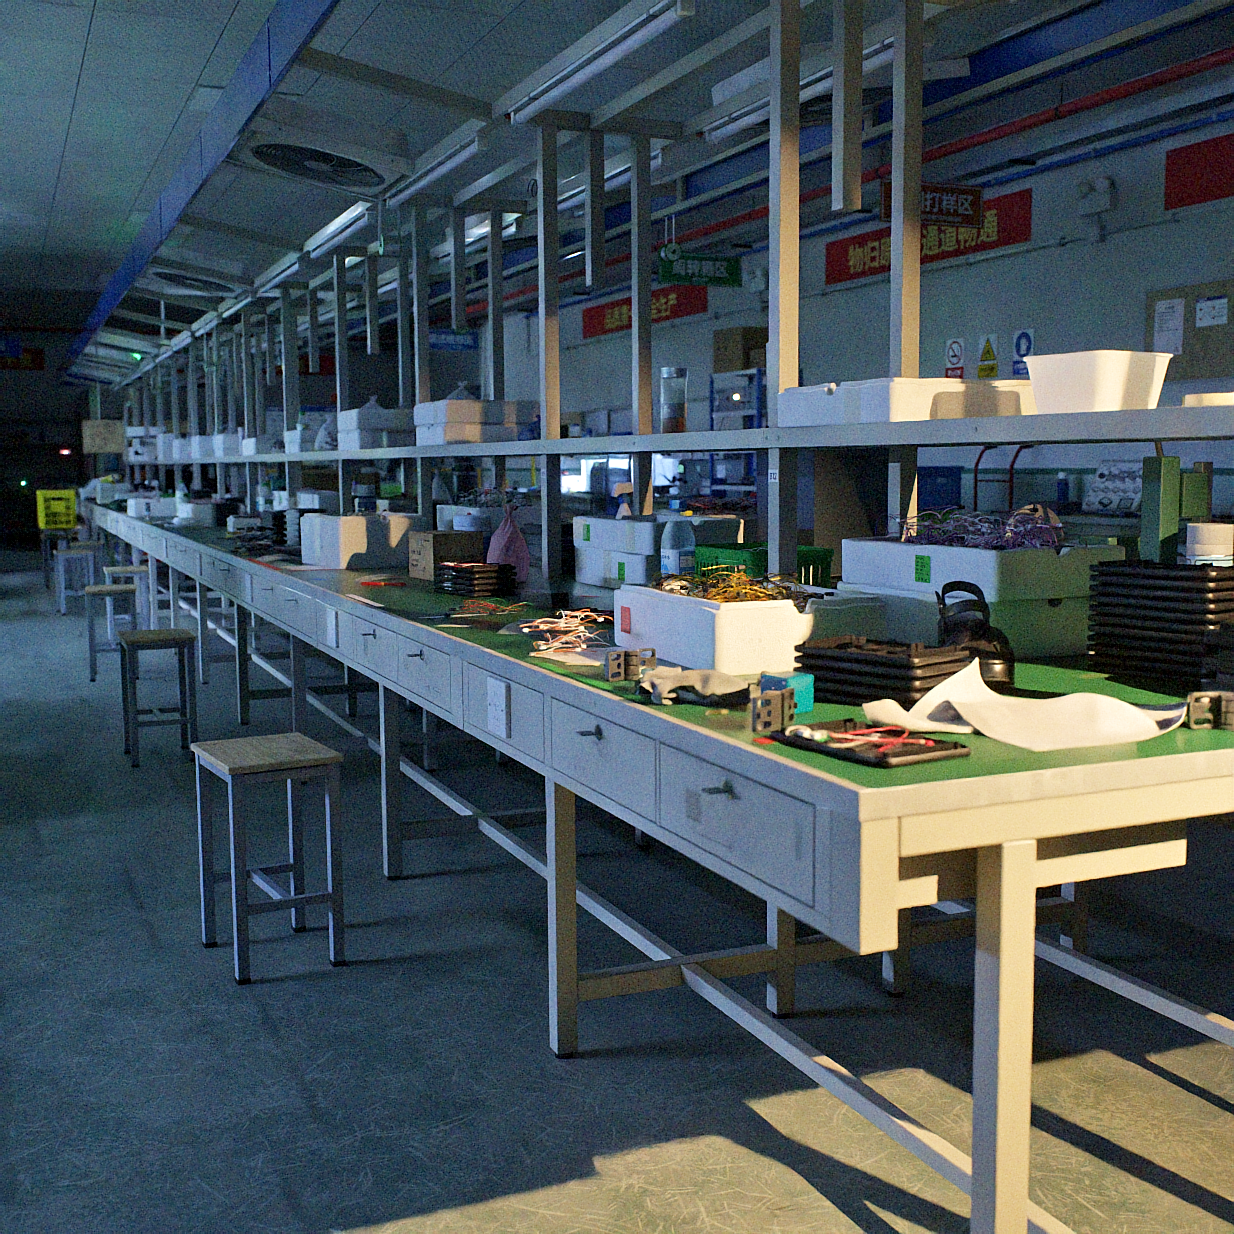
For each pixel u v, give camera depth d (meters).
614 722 1.807
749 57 7.496
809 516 3.611
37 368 20.633
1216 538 2.115
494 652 2.241
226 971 2.975
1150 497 2.586
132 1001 2.811
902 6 2.608
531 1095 2.380
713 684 1.726
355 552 4.084
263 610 4.196
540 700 2.044
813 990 2.845
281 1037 2.629
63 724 5.850
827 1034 2.625
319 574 3.889
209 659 6.894
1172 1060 2.501
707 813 1.568
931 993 2.824
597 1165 2.141
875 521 3.664
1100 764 1.385
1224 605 1.863
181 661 5.282
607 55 2.888
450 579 3.250
